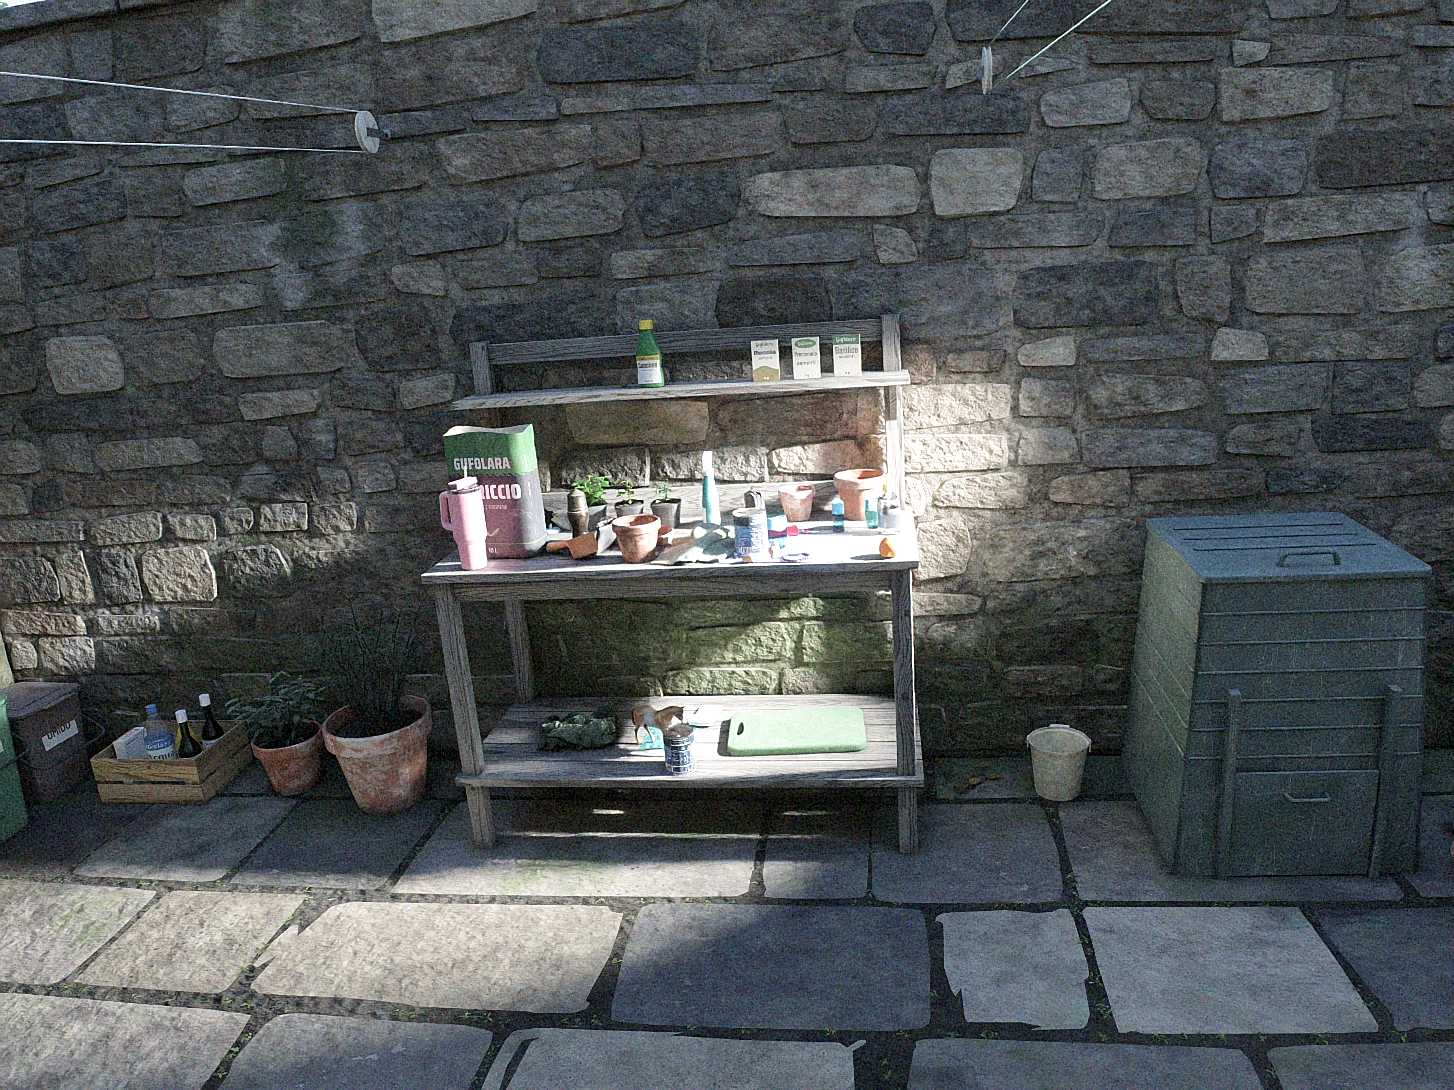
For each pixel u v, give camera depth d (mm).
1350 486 2952
